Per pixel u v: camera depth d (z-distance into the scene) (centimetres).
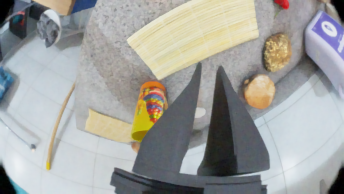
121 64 21.6
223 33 17.3
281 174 17.5
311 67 17.3
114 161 51.7
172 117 5.3
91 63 20.1
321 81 13.8
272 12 12.7
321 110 12.6
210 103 34.8
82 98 28.2
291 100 24.6
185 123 5.1
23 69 25.2
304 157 13.2
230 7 13.4
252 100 25.1
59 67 52.2
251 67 24.3
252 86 24.2
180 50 19.8
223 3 12.9
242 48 20.3
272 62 19.4
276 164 20.9
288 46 15.7
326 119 9.7
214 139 7.3
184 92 6.4
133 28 16.4
